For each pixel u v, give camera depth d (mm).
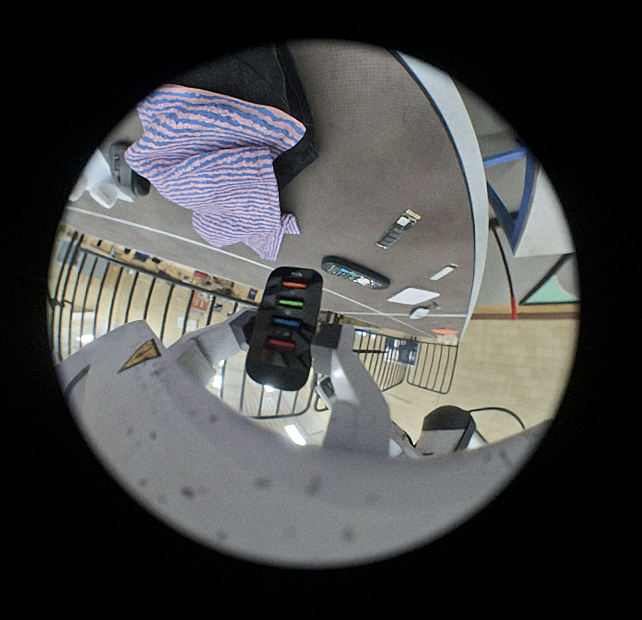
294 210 168
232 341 59
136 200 96
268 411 6841
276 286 62
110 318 295
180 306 8764
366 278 301
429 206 99
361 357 4876
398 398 3107
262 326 56
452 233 114
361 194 120
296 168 96
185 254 408
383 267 269
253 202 125
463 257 140
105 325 3454
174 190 79
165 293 7946
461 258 145
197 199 98
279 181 115
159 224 194
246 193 110
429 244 154
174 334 8302
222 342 56
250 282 716
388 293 417
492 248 552
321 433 4989
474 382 1586
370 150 68
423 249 171
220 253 366
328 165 94
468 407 1453
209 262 474
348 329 51
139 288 6362
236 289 7020
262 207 134
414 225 135
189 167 50
